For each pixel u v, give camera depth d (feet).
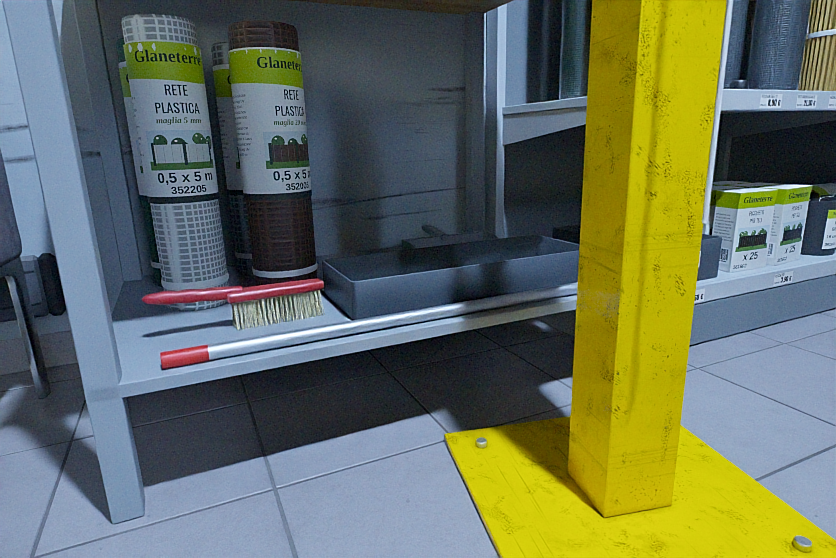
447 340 4.353
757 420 3.014
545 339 4.314
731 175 6.613
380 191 4.844
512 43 4.927
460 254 3.813
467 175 5.033
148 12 3.798
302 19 4.240
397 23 4.566
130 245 3.880
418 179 4.977
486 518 2.239
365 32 4.470
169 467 2.730
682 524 2.172
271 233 3.244
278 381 3.690
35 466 2.771
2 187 3.154
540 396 3.368
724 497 2.326
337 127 4.549
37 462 2.806
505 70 4.878
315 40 4.316
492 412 3.188
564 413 3.150
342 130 4.573
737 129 6.202
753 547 2.041
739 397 3.281
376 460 2.746
